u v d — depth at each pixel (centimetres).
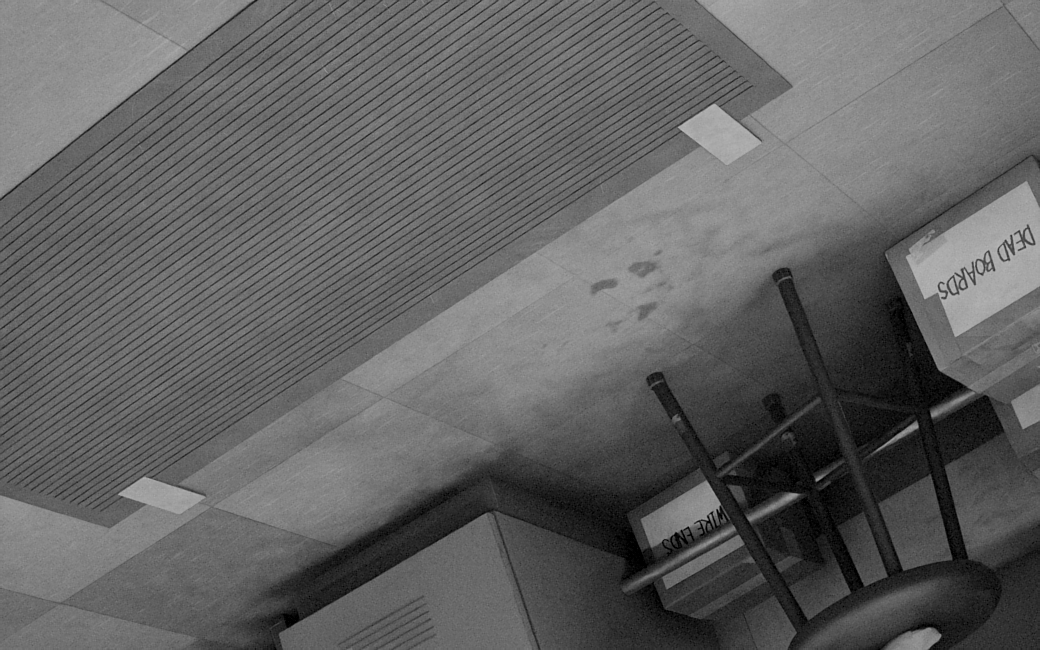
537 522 281.7
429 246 221.1
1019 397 270.1
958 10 213.1
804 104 220.2
